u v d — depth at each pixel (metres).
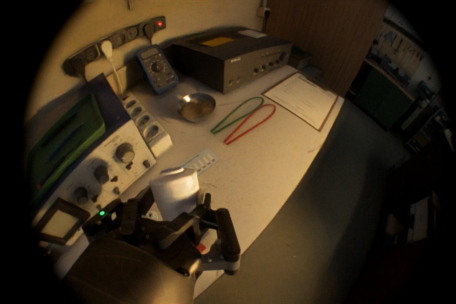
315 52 0.756
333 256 0.908
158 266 0.056
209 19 0.561
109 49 0.304
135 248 0.057
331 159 1.394
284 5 0.640
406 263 0.422
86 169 0.175
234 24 0.687
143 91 0.486
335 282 0.786
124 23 0.309
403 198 0.824
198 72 0.483
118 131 0.202
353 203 1.156
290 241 0.982
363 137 1.646
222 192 0.322
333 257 0.903
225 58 0.384
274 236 0.999
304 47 0.782
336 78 0.773
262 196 0.324
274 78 0.580
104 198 0.238
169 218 0.158
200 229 0.137
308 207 1.126
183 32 0.526
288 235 1.005
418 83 1.151
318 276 0.827
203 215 0.132
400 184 0.957
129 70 0.448
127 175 0.270
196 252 0.089
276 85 0.546
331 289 0.756
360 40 0.506
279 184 0.342
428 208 0.518
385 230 0.900
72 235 0.171
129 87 0.497
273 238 0.991
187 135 0.391
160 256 0.079
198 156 0.360
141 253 0.056
